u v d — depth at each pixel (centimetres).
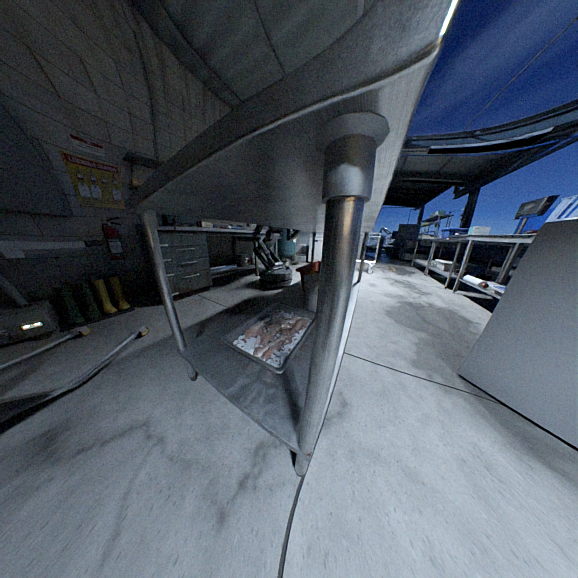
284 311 91.2
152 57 124.5
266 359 54.0
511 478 34.7
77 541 27.6
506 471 35.5
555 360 40.6
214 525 27.6
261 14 107.1
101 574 25.4
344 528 27.5
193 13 110.8
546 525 30.8
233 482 33.6
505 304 49.3
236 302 156.2
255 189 26.5
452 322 115.3
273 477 35.1
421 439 42.0
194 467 35.9
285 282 198.5
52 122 91.6
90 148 105.8
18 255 40.1
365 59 6.4
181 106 154.8
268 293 183.9
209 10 107.4
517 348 46.5
